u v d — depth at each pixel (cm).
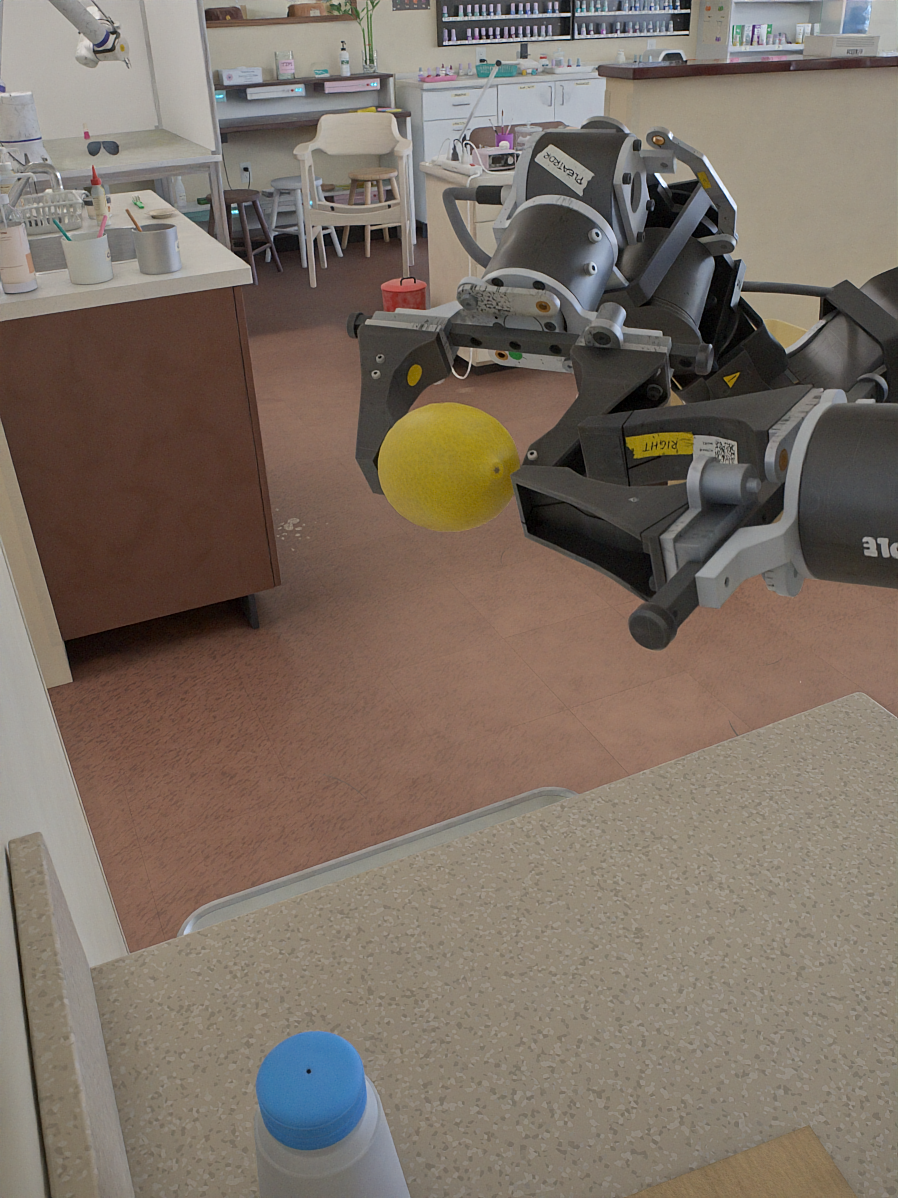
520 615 244.8
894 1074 44.7
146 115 504.6
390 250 595.5
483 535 281.0
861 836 57.5
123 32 482.2
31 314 188.3
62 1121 33.8
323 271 555.5
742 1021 47.5
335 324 464.7
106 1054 47.0
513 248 45.3
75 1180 32.0
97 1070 41.0
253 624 242.6
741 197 258.7
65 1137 33.3
